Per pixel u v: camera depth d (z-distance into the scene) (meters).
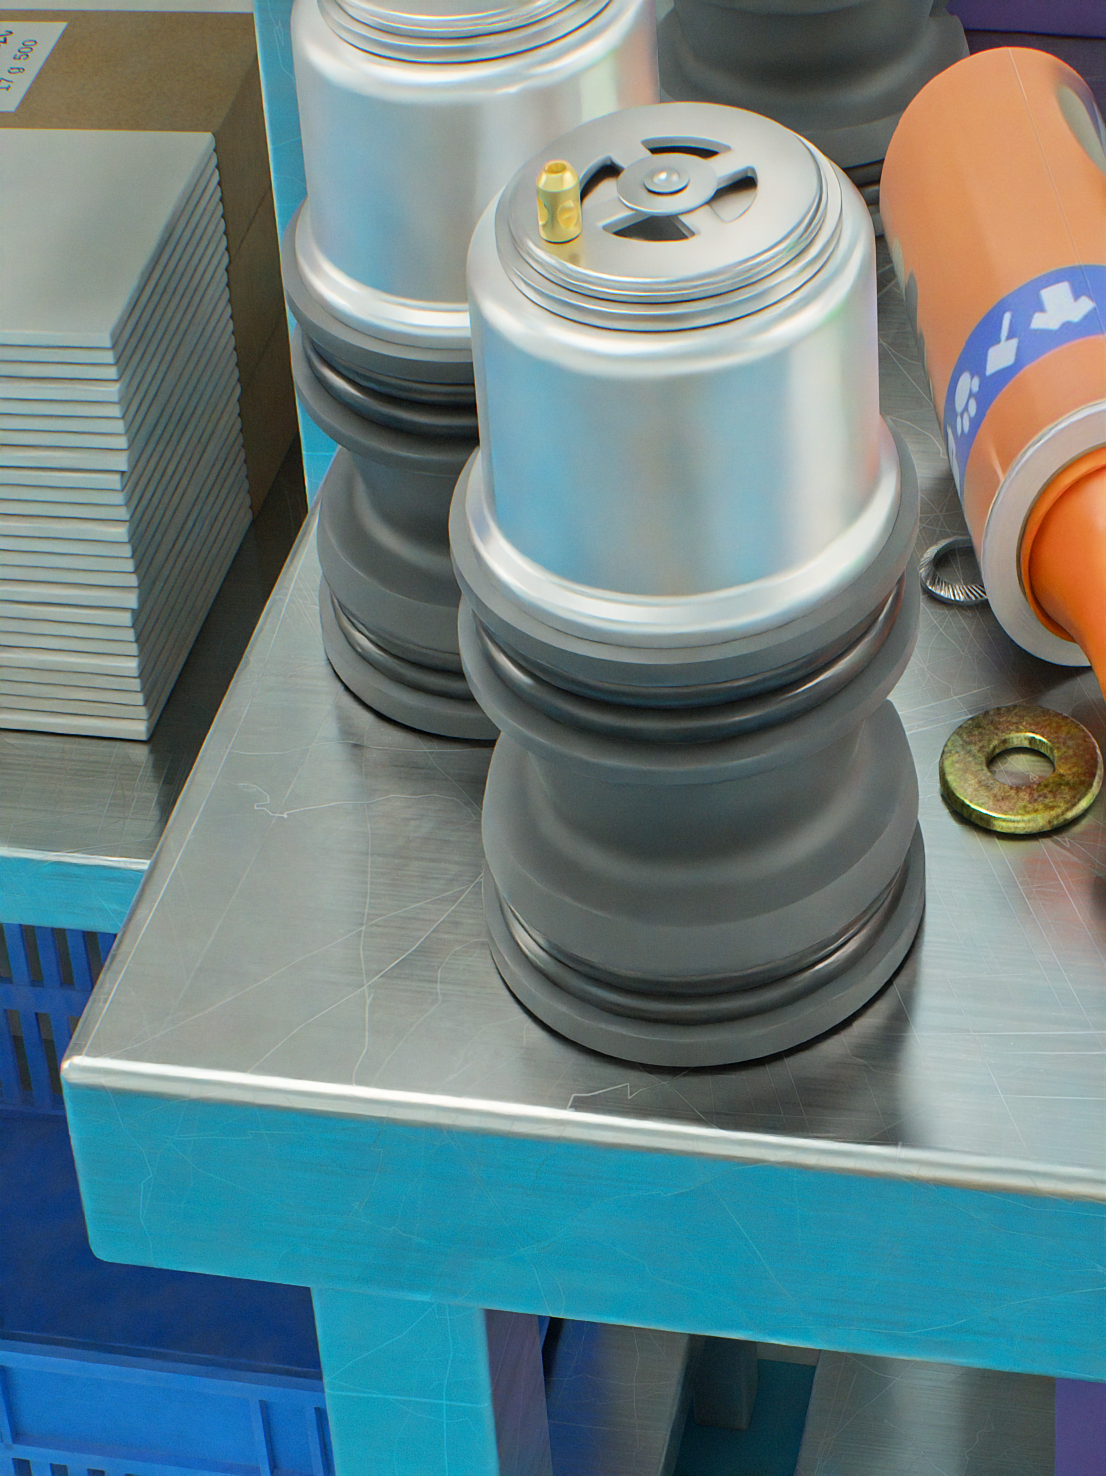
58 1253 1.557
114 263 1.078
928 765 0.684
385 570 0.690
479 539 0.599
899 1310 0.622
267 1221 0.639
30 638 1.109
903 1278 0.618
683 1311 0.631
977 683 0.702
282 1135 0.627
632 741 0.592
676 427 0.564
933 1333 0.623
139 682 1.109
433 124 0.632
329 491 0.712
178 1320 1.526
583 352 0.561
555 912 0.618
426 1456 0.720
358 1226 0.635
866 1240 0.615
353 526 0.701
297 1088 0.623
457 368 0.650
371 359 0.654
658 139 0.596
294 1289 1.537
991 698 0.699
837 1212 0.613
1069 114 0.722
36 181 1.118
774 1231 0.618
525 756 0.644
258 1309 1.529
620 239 0.571
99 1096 0.630
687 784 0.591
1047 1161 0.603
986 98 0.721
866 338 0.585
